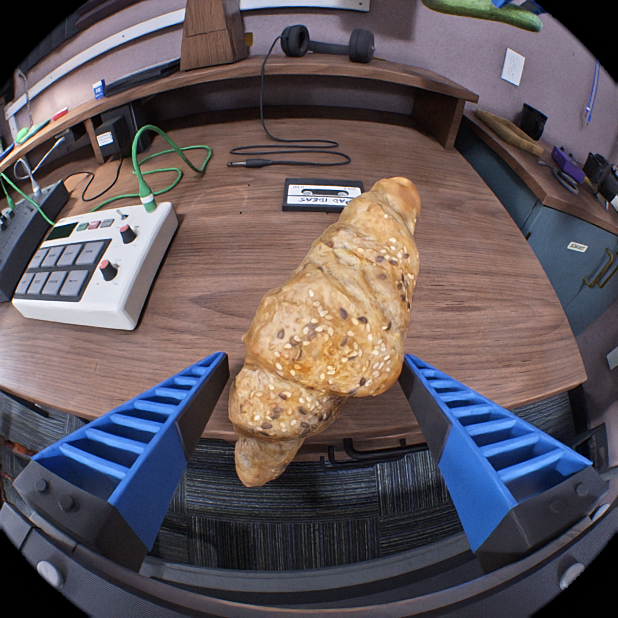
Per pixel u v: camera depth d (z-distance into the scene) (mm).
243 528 681
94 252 226
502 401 202
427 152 451
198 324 237
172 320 238
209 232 302
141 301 234
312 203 319
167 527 645
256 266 275
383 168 396
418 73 379
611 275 435
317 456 596
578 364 218
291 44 352
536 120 443
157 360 216
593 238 381
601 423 643
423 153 446
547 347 231
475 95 350
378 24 391
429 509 716
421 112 534
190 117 550
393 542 657
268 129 474
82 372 202
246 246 290
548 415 868
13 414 728
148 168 400
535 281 283
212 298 252
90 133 367
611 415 590
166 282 261
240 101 569
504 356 227
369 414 200
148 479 52
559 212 345
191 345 226
